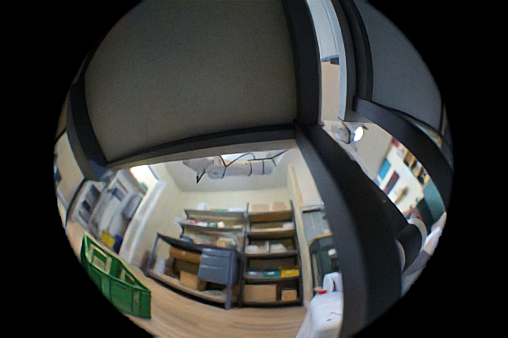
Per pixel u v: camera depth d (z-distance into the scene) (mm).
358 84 170
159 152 240
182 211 2642
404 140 85
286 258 1623
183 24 92
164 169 2568
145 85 163
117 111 186
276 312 624
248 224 2262
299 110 180
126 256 839
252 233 1721
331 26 128
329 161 110
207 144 226
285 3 59
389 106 182
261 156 2343
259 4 76
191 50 136
